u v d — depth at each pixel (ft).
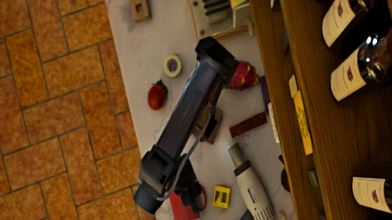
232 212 4.399
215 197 4.373
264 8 2.793
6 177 6.900
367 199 1.614
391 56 1.203
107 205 7.104
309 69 1.790
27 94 6.880
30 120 6.904
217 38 4.197
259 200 4.193
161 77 4.259
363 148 1.831
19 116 6.882
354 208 1.838
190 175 3.553
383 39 1.235
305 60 1.786
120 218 7.139
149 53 4.236
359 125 1.825
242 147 4.381
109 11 4.174
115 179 7.101
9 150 6.887
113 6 4.176
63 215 7.030
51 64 6.904
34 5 6.832
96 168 7.064
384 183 1.416
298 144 2.857
